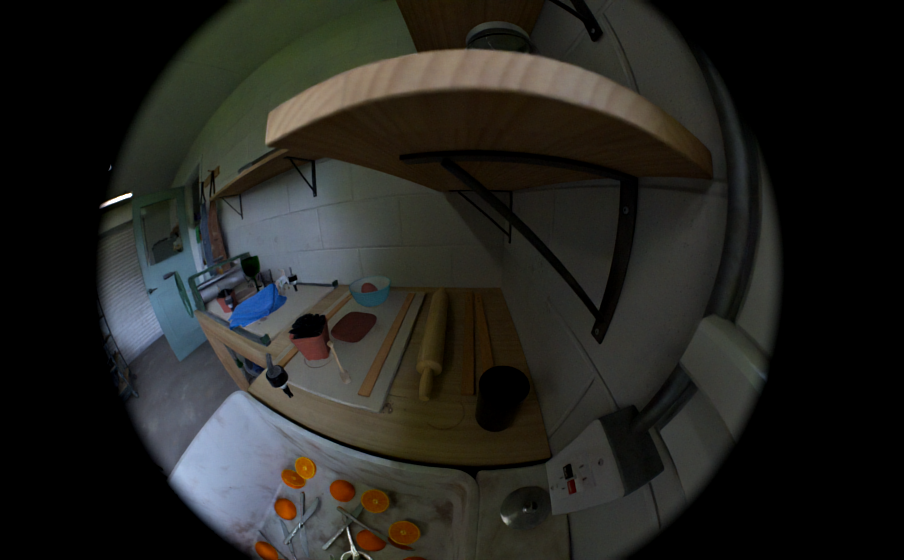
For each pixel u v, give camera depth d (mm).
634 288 117
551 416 232
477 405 250
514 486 138
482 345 458
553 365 269
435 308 551
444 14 133
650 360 84
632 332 113
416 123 68
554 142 79
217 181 740
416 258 785
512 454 203
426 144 100
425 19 145
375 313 605
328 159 669
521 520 84
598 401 136
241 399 223
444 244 752
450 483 185
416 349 466
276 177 712
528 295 435
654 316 89
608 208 149
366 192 710
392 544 114
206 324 471
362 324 516
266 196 754
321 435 232
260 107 551
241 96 491
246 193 757
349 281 863
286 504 130
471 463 199
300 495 184
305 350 362
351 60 477
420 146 104
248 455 162
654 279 92
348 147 86
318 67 482
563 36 93
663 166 52
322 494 216
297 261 866
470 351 440
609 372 133
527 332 424
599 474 53
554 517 74
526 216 440
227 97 464
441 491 218
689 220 52
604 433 74
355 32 397
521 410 282
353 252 808
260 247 873
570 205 231
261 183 729
